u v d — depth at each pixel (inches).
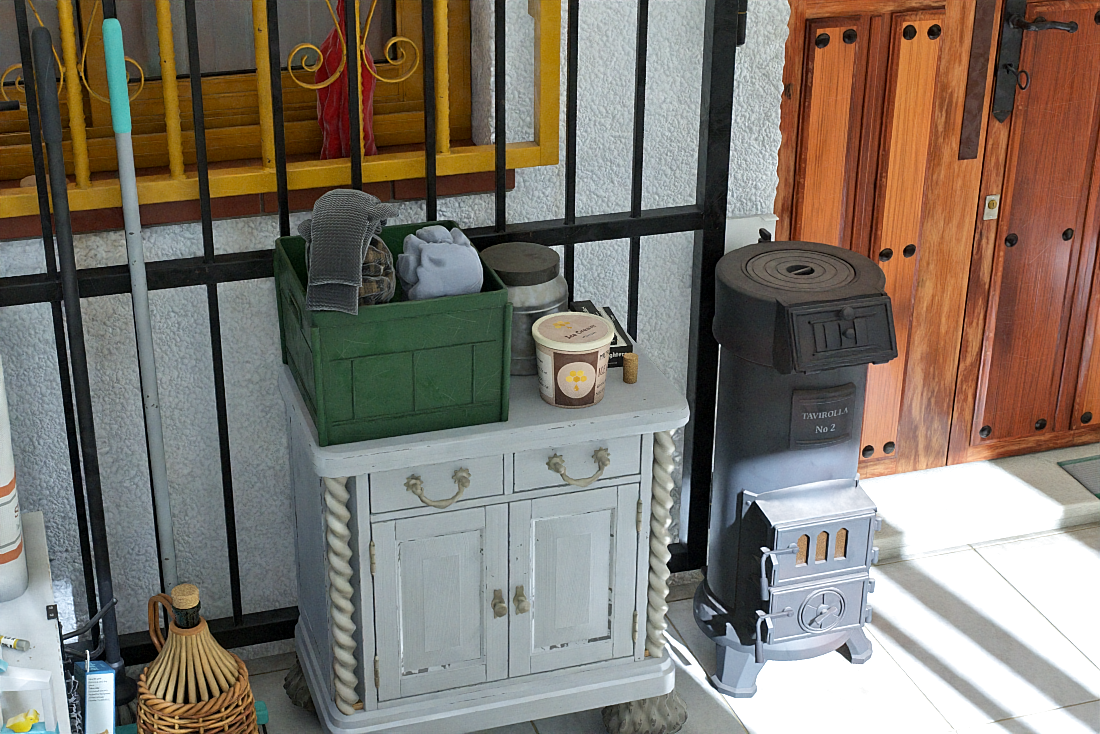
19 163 105.08
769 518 110.21
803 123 123.58
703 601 119.31
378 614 100.96
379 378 95.23
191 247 106.38
